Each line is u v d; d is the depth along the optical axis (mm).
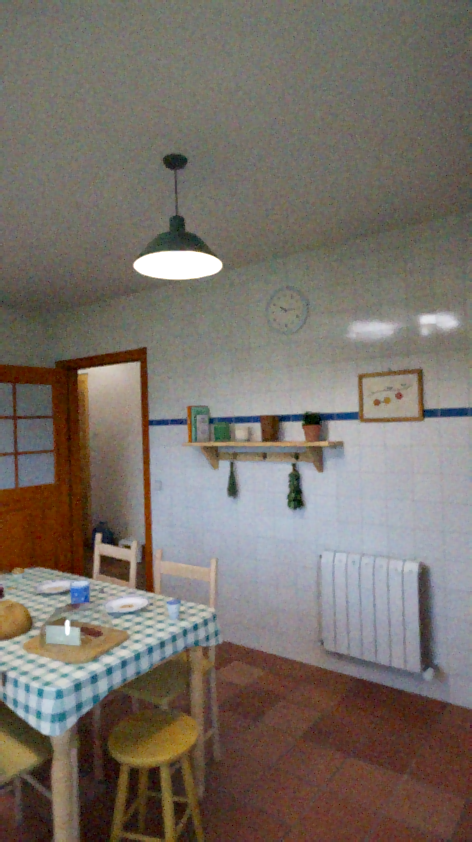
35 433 4456
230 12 1349
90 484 6780
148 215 2641
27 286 3889
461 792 2128
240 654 3455
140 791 1939
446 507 2794
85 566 5753
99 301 4427
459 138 1999
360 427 3074
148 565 4092
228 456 3623
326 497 3207
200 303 3780
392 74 1614
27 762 1682
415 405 2876
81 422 6899
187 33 1417
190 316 3837
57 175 2192
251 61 1535
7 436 4254
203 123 1845
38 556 4427
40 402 4503
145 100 1704
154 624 2024
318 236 3021
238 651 3501
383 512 2997
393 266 2950
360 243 3063
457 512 2761
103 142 1949
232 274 3610
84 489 6867
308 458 3258
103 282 3846
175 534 3945
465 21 1406
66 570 4637
